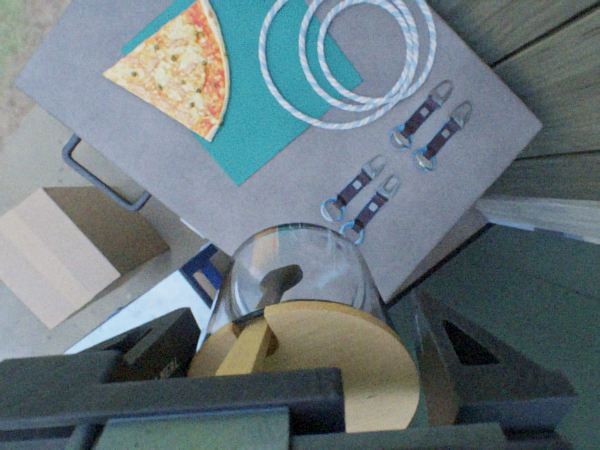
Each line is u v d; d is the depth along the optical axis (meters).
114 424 0.070
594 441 0.415
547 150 0.575
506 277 0.770
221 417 0.069
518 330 0.628
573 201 0.634
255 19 0.427
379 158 0.466
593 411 0.442
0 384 0.078
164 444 0.066
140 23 0.423
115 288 0.916
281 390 0.070
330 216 0.445
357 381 0.127
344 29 0.439
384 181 0.467
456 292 0.859
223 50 0.423
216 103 0.433
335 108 0.453
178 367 0.114
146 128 0.442
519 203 0.775
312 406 0.070
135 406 0.071
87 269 0.694
